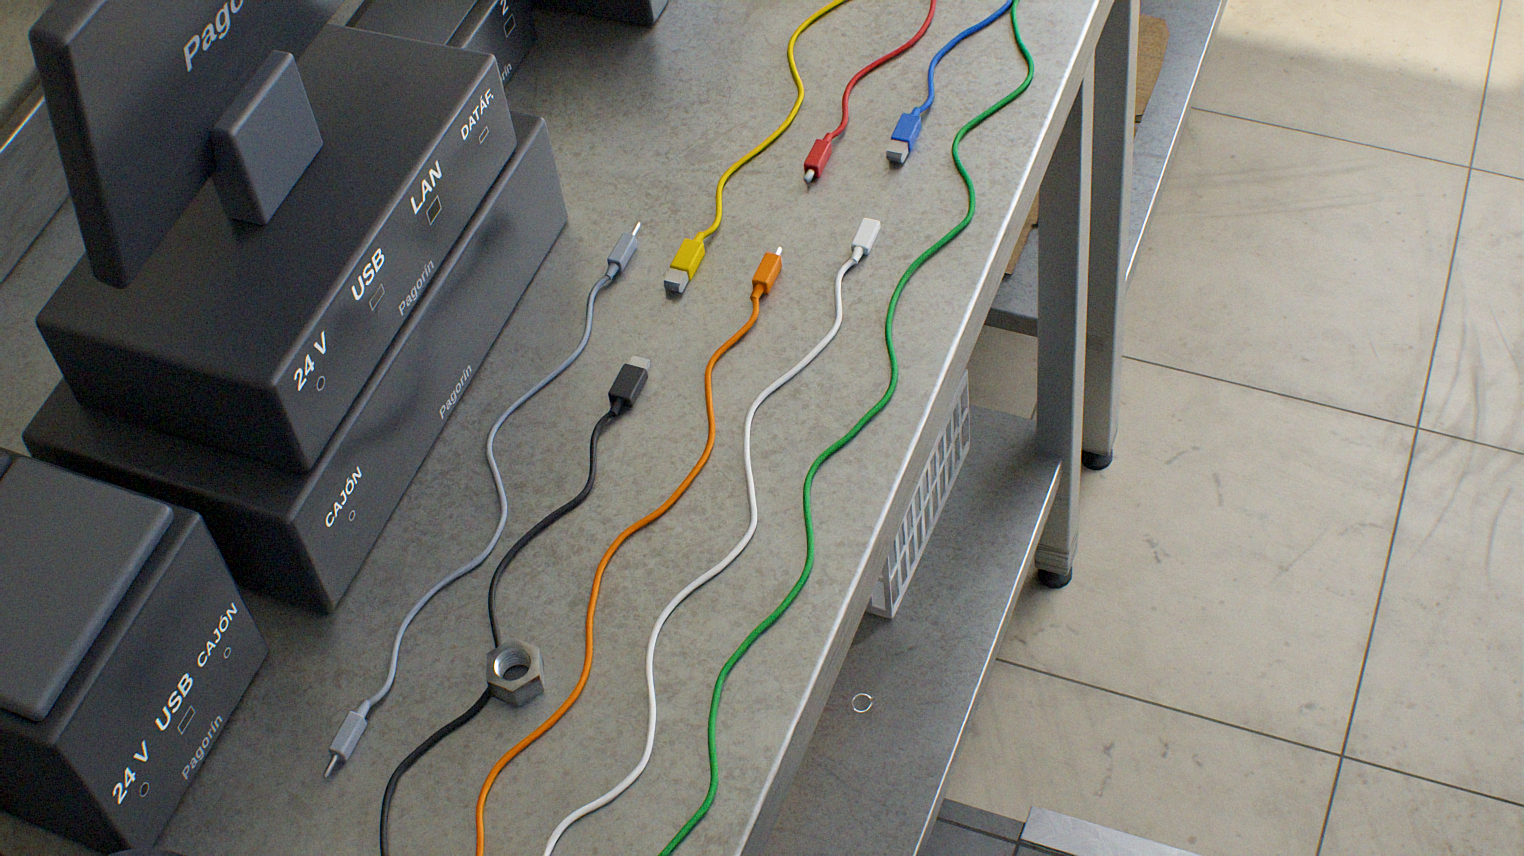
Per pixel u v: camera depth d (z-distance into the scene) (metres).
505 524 1.150
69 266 1.337
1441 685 2.009
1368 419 2.240
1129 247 2.142
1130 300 2.399
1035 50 1.355
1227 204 2.482
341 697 1.086
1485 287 2.344
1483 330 2.302
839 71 1.365
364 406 1.103
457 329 1.187
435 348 1.166
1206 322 2.363
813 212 1.280
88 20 0.883
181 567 1.006
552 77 1.398
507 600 1.115
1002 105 1.322
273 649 1.112
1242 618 2.094
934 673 1.833
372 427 1.116
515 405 1.202
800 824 1.751
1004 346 2.377
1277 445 2.234
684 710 1.055
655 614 1.097
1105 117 1.840
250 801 1.050
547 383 1.215
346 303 1.066
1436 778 1.942
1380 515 2.154
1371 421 2.238
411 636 1.107
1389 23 2.665
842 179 1.297
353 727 1.061
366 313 1.089
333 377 1.071
